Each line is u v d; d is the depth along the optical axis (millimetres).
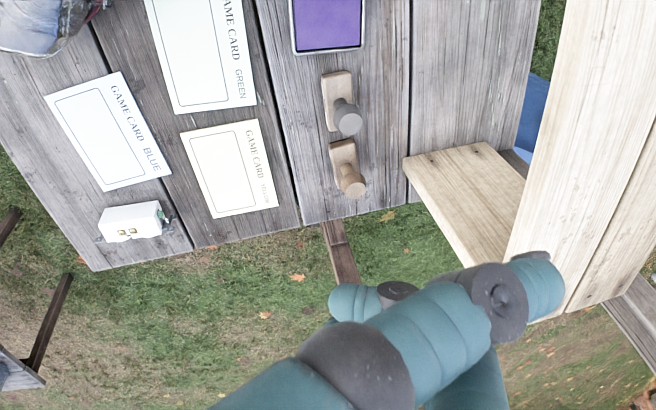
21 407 2396
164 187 458
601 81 158
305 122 428
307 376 53
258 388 53
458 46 401
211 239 515
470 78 428
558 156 183
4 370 1150
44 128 374
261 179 463
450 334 64
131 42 340
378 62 398
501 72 430
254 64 377
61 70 342
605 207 218
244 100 396
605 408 5739
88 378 2239
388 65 402
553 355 3393
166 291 1847
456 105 449
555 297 81
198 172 441
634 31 144
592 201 211
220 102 392
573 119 170
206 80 375
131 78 362
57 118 368
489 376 75
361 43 370
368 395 53
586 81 157
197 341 2169
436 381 61
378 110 435
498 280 74
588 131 176
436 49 399
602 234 236
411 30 388
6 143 374
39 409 2444
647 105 172
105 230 431
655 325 278
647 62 155
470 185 421
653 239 256
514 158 486
